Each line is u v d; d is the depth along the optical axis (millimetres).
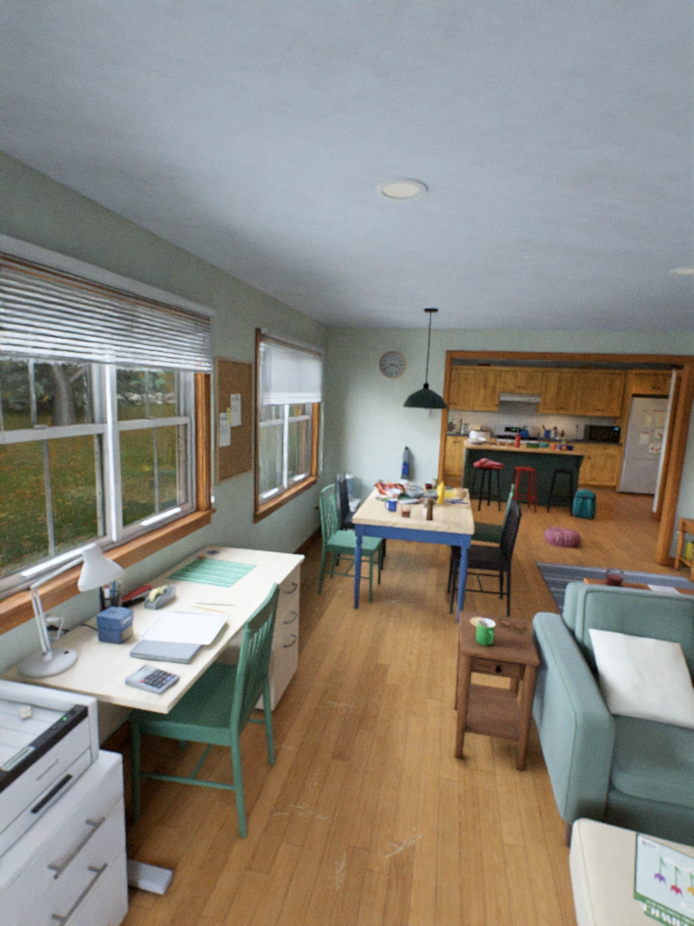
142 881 1630
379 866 1753
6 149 1485
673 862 1428
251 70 1068
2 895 1066
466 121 1235
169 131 1341
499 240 2172
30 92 1183
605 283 2898
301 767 2195
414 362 5320
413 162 1466
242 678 1739
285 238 2265
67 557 1919
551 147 1347
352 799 2035
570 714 1764
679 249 2200
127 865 1680
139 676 1572
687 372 4796
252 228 2140
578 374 9176
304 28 937
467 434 9635
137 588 2149
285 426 4440
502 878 1726
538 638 2360
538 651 2335
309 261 2659
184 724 1794
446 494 4573
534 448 7509
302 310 4354
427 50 984
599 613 2243
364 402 5503
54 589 1770
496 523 6513
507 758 2299
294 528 4737
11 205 1543
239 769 1801
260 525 3848
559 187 1601
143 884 1628
